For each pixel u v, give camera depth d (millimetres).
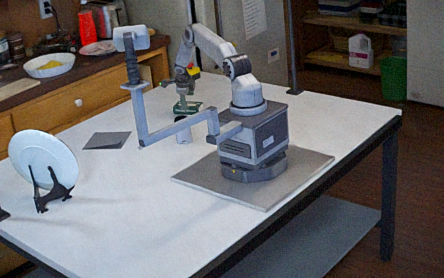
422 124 4136
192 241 1825
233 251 1765
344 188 3480
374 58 5139
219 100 2829
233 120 2024
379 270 2769
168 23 3372
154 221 1945
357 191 3435
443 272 2688
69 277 1754
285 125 2120
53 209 2062
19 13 3293
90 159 2394
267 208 1926
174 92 2978
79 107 2958
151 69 3452
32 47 3383
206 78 3116
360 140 2326
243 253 1803
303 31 5223
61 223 1975
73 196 2135
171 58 3460
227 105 2766
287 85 3966
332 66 5132
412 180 3476
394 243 2947
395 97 4539
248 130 1994
